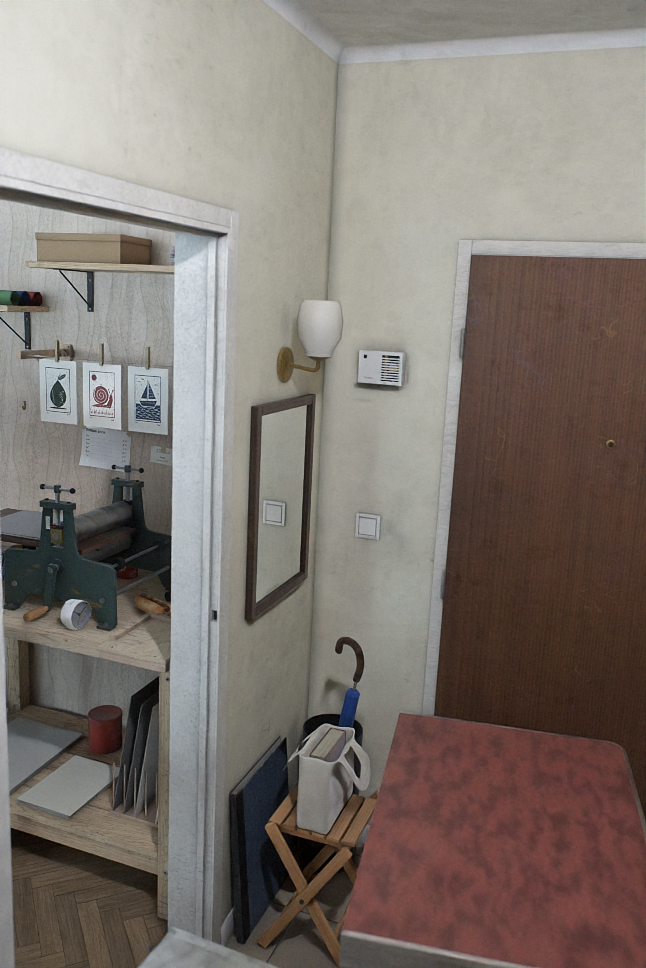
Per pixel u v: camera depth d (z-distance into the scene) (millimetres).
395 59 2432
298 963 2376
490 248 2418
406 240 2513
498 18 2146
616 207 2290
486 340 2452
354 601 2785
